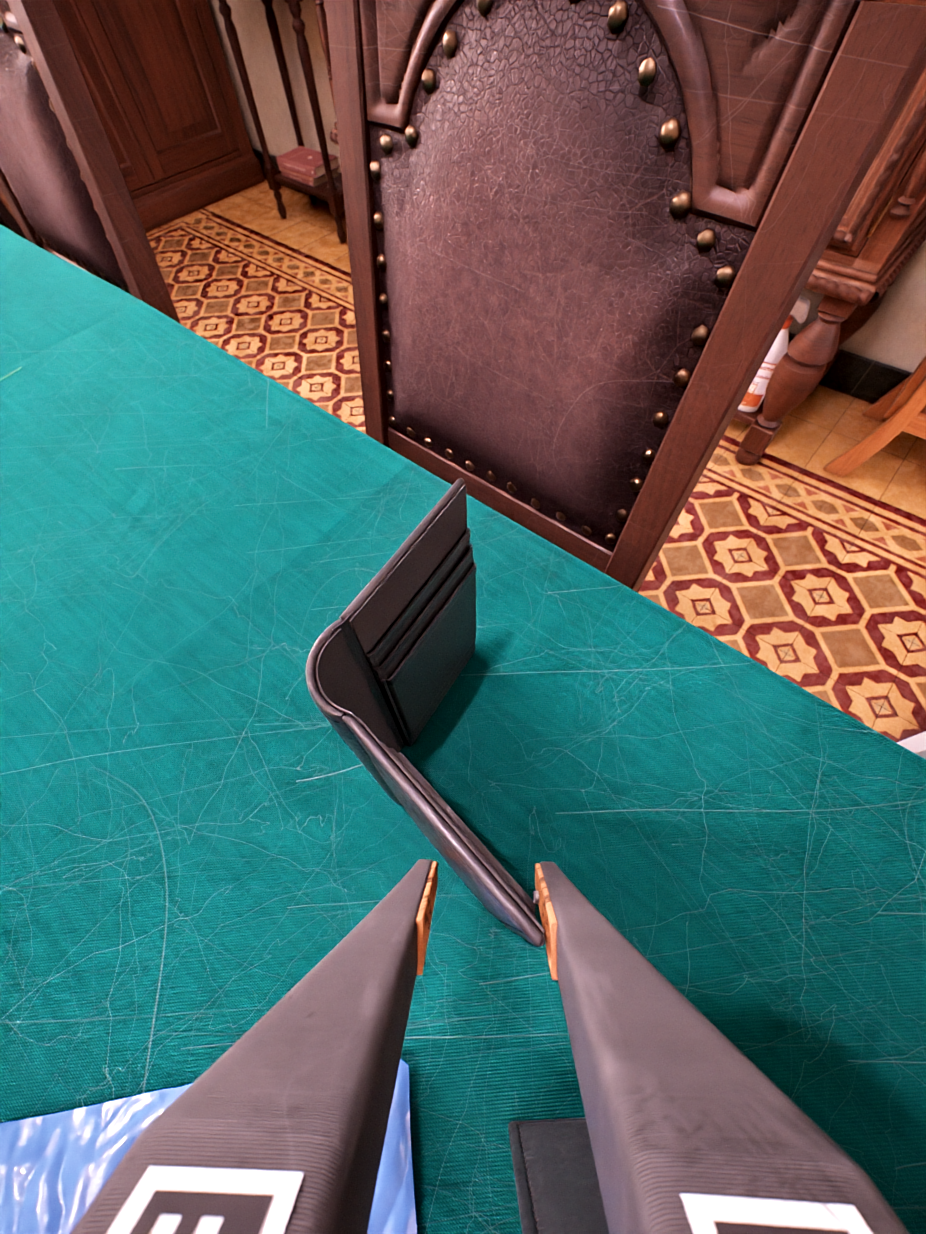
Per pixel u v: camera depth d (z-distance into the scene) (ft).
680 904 0.610
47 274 1.464
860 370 4.648
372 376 1.810
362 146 1.313
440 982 0.579
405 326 1.541
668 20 0.837
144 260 2.334
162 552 0.923
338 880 0.636
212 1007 0.575
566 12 0.911
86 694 0.781
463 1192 0.494
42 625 0.850
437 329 1.458
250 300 6.131
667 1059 0.188
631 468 1.374
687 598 3.737
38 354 1.263
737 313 1.003
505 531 0.915
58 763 0.727
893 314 4.279
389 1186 0.476
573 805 0.672
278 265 6.552
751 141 0.860
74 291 1.409
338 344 5.592
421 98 1.164
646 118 0.924
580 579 0.854
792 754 0.694
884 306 4.281
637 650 0.783
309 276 6.384
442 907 0.617
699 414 1.161
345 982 0.235
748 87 0.827
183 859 0.655
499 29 0.983
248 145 7.542
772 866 0.627
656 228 1.010
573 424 1.356
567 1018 0.256
